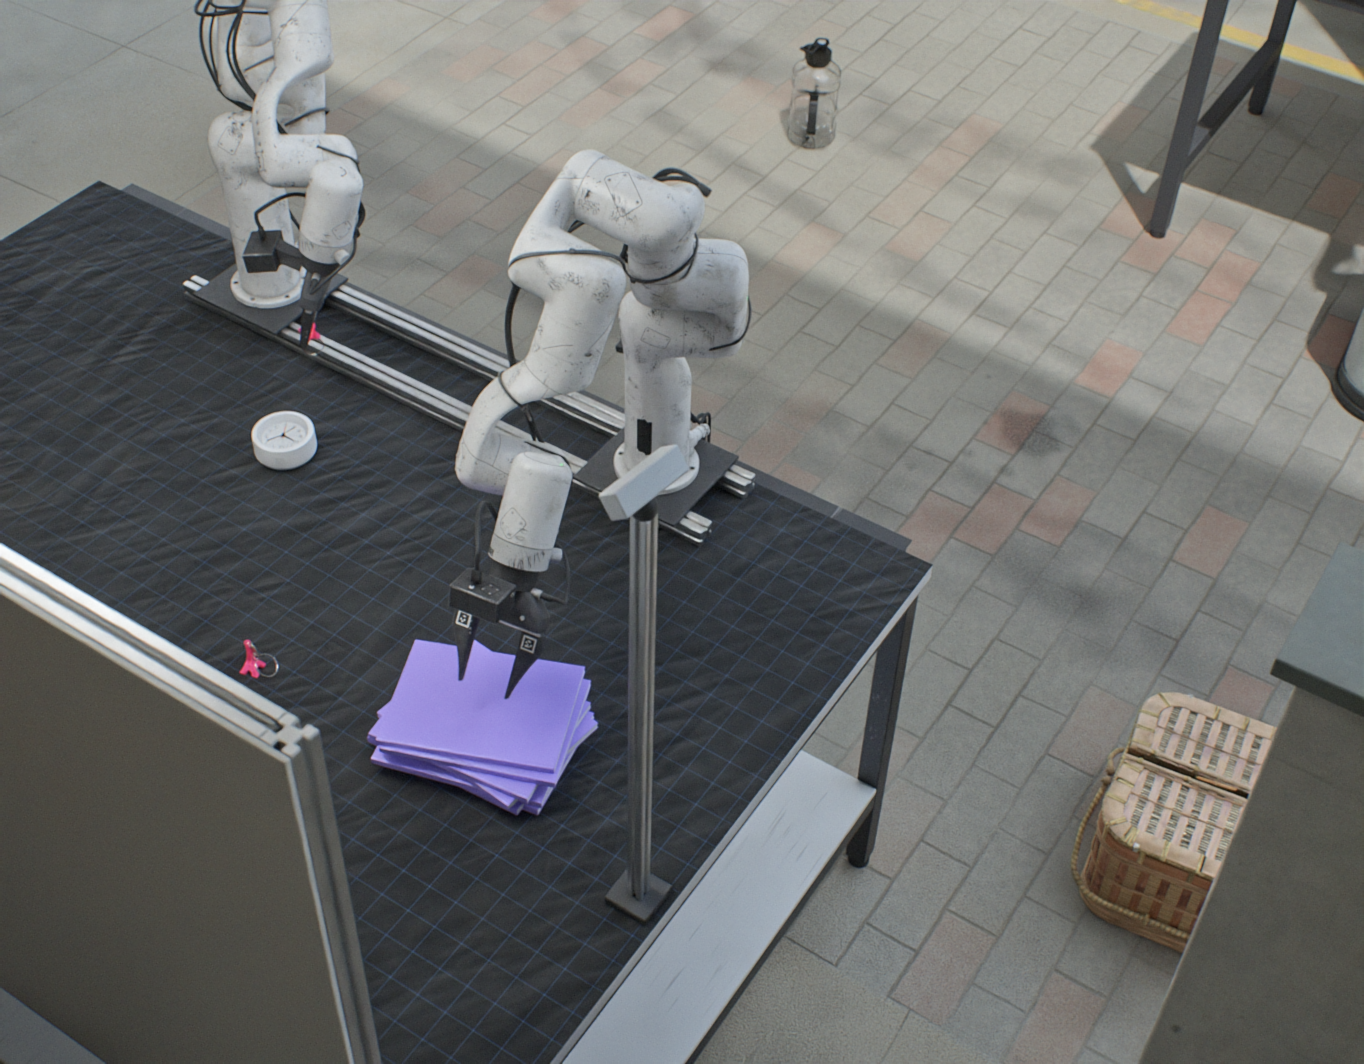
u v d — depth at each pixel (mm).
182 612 2396
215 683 1245
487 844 2141
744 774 2231
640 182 2089
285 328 2798
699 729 2281
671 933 2616
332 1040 1470
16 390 2714
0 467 2589
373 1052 1515
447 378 2770
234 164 2651
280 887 1333
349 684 2315
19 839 1624
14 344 2794
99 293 2895
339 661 2343
